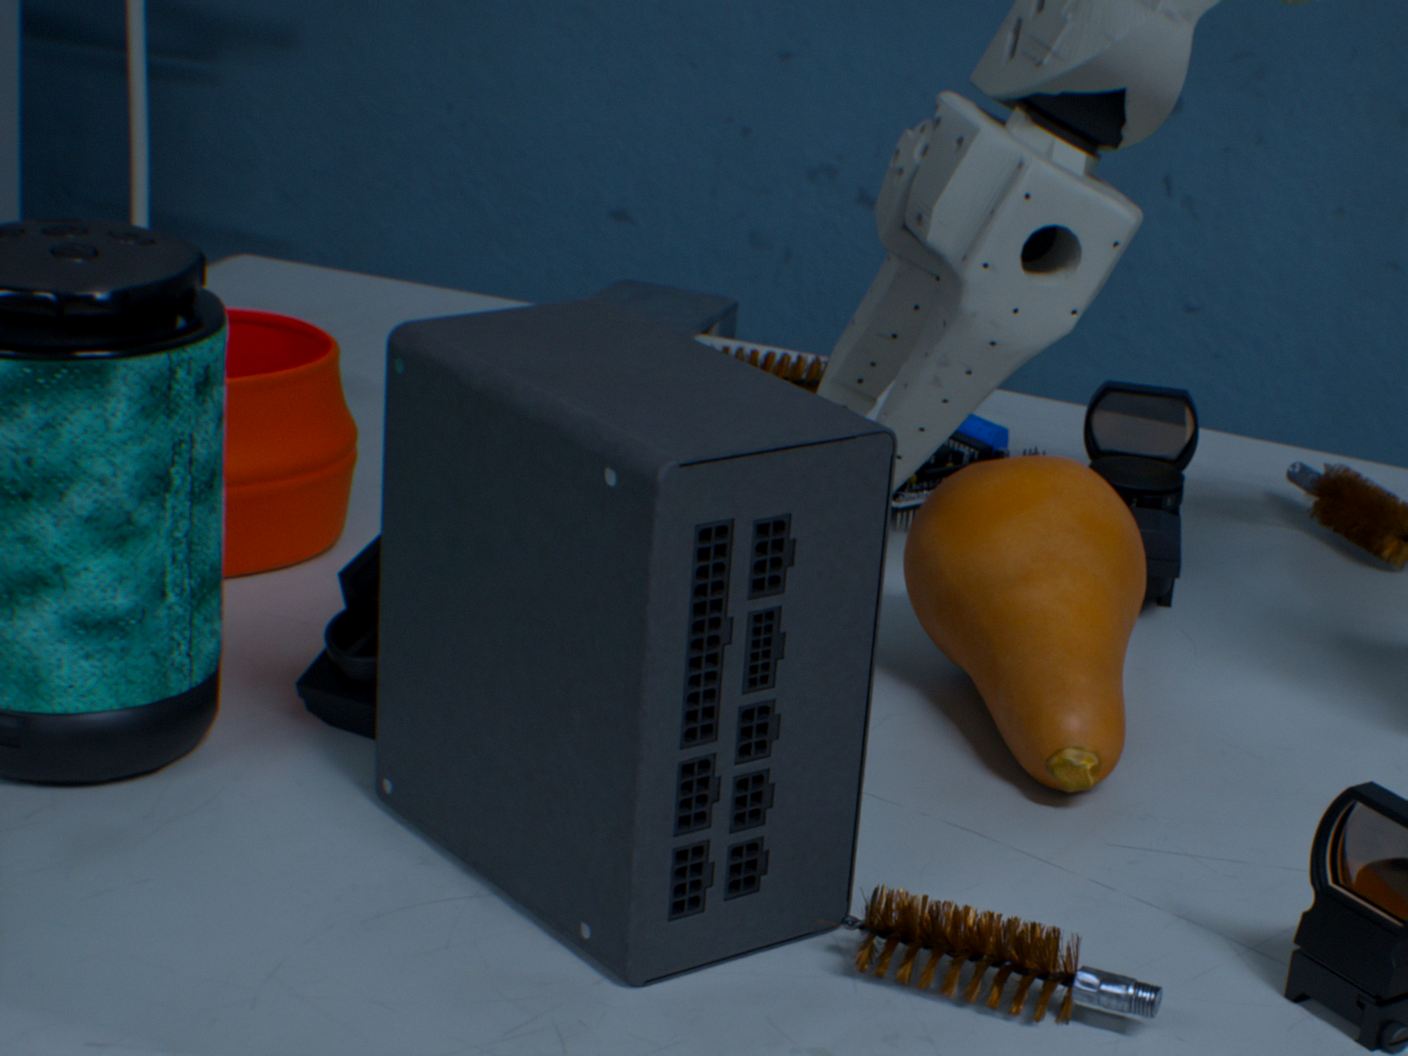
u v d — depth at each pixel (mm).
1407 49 1090
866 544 628
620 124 1199
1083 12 666
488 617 644
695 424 606
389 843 688
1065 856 721
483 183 1228
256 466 815
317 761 725
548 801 641
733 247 1206
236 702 753
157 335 659
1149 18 653
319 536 845
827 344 1210
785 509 608
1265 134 1120
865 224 1184
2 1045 594
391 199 1244
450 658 661
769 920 655
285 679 769
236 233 1273
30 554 661
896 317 724
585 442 600
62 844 669
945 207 671
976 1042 631
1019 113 682
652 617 596
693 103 1185
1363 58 1097
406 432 655
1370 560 948
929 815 734
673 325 1093
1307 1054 641
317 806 702
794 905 659
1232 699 826
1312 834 748
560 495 611
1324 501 972
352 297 1109
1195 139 1129
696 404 619
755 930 653
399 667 680
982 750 774
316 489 834
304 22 1223
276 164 1254
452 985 629
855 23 1151
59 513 658
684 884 634
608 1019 623
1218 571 922
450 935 650
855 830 662
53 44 1263
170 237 683
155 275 656
